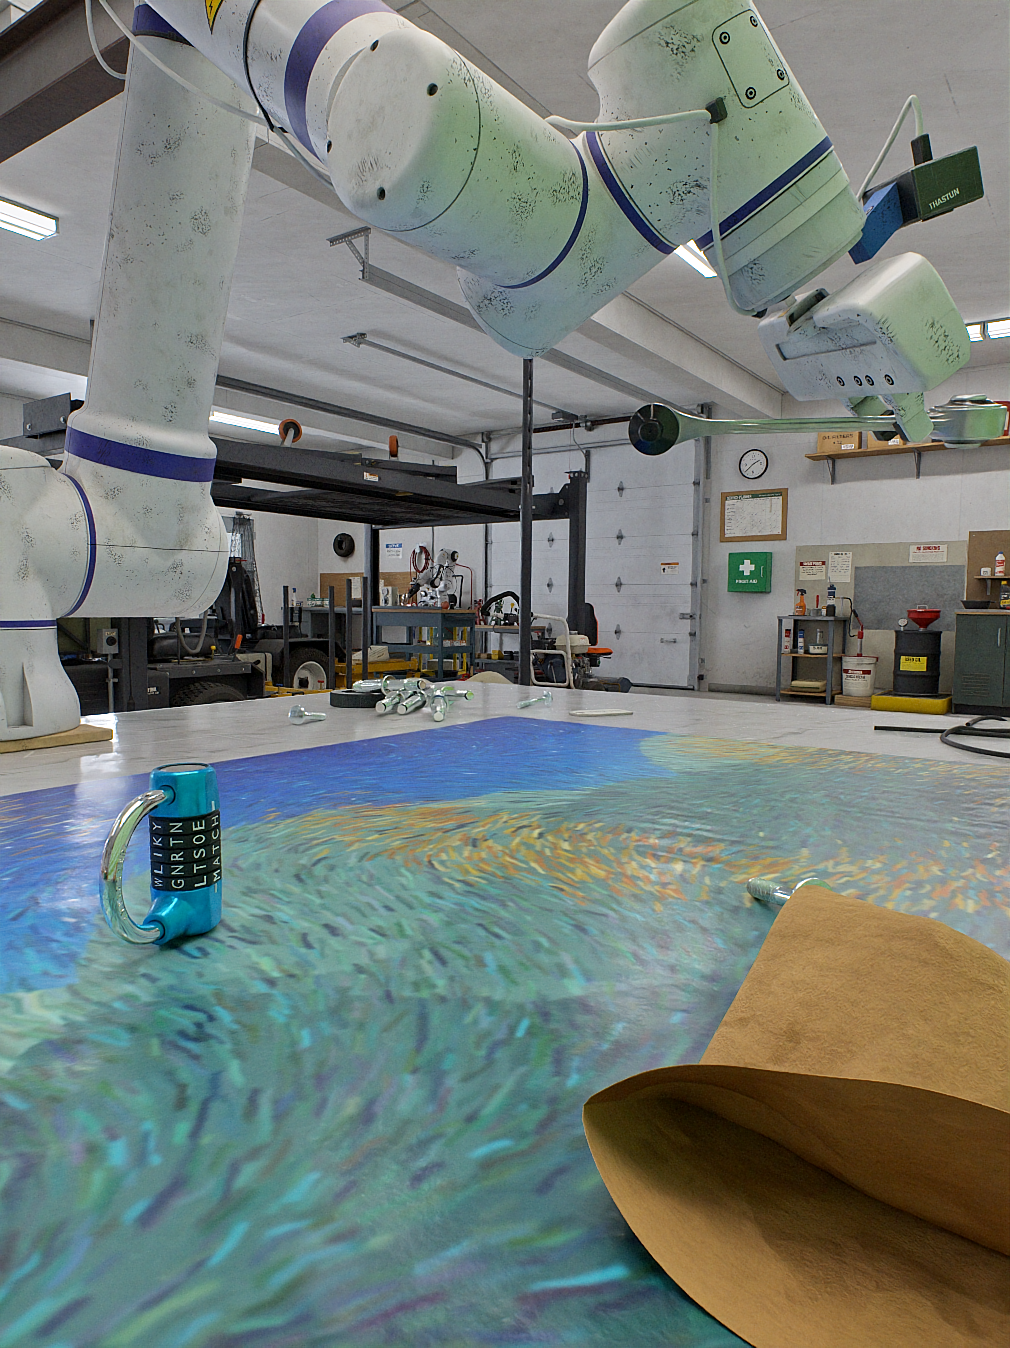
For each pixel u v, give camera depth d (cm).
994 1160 17.8
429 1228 20.5
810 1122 20.6
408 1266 19.3
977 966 22.9
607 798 66.7
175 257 89.5
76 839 53.7
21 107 276.2
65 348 715.4
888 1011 23.2
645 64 53.1
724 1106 23.4
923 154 58.0
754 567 890.1
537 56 347.3
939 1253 19.7
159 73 84.8
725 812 62.5
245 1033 29.6
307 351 755.3
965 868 49.5
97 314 92.8
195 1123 24.5
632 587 983.0
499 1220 20.7
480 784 71.5
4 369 823.8
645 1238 19.4
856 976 24.4
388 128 48.1
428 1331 17.5
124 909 33.9
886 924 24.8
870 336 56.1
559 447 1022.5
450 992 33.0
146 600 99.9
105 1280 18.8
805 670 881.4
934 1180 19.2
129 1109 25.1
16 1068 27.3
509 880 46.5
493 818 60.1
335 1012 31.2
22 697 87.0
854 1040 23.3
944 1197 19.3
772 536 893.0
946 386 795.0
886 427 64.6
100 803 63.4
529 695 144.6
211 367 97.0
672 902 43.3
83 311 657.3
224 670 487.6
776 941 27.2
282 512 763.7
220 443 478.9
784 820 60.3
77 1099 25.6
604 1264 19.4
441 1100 25.7
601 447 995.5
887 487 828.6
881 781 74.4
